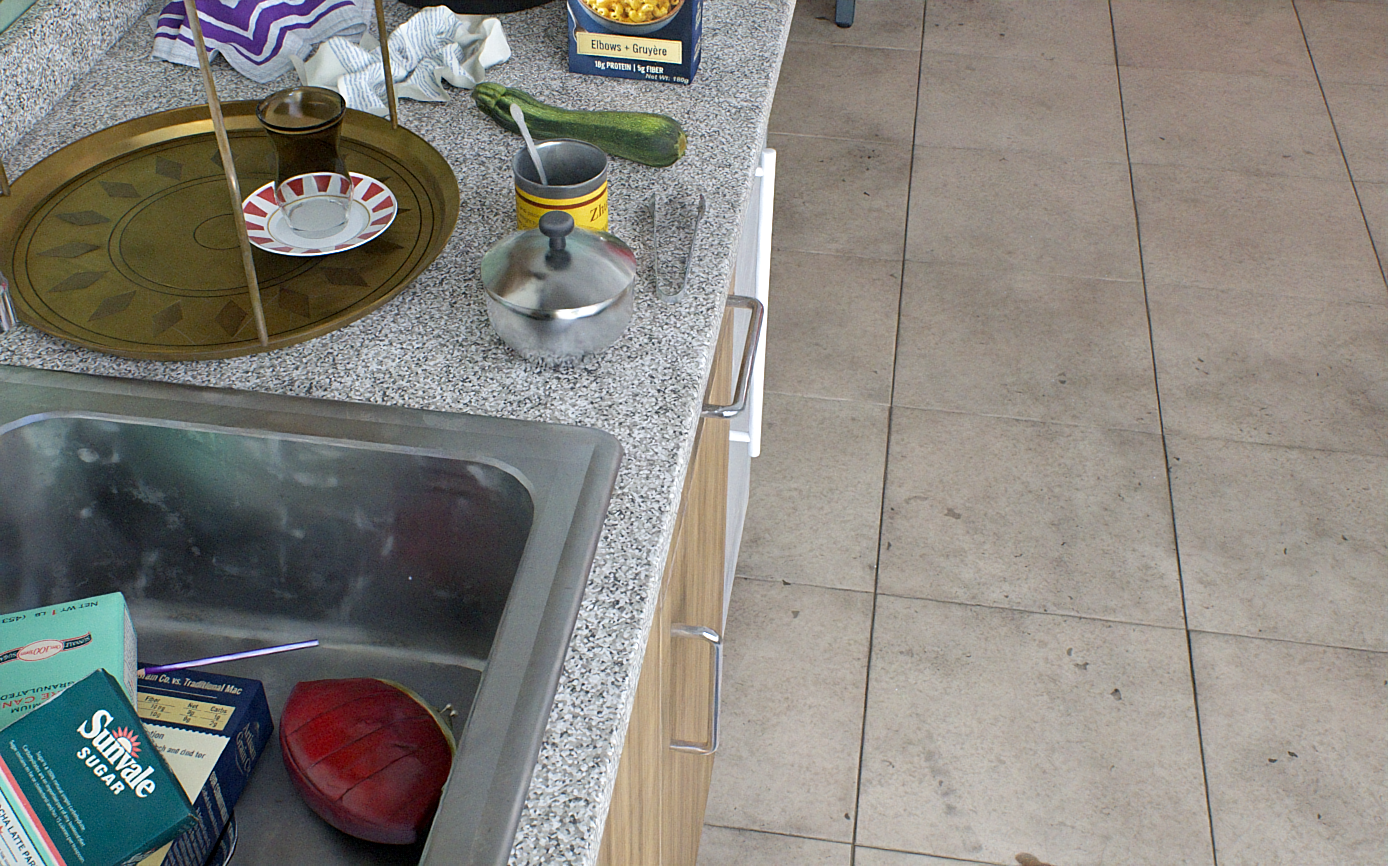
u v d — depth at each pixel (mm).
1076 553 2154
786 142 3015
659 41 1277
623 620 835
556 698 794
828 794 1841
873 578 2115
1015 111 3115
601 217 1069
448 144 1222
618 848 995
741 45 1355
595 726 780
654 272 1088
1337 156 2986
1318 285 2654
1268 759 1884
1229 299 2622
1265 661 2004
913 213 2822
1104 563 2139
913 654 2010
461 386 989
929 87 3190
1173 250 2734
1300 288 2647
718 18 1396
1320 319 2579
